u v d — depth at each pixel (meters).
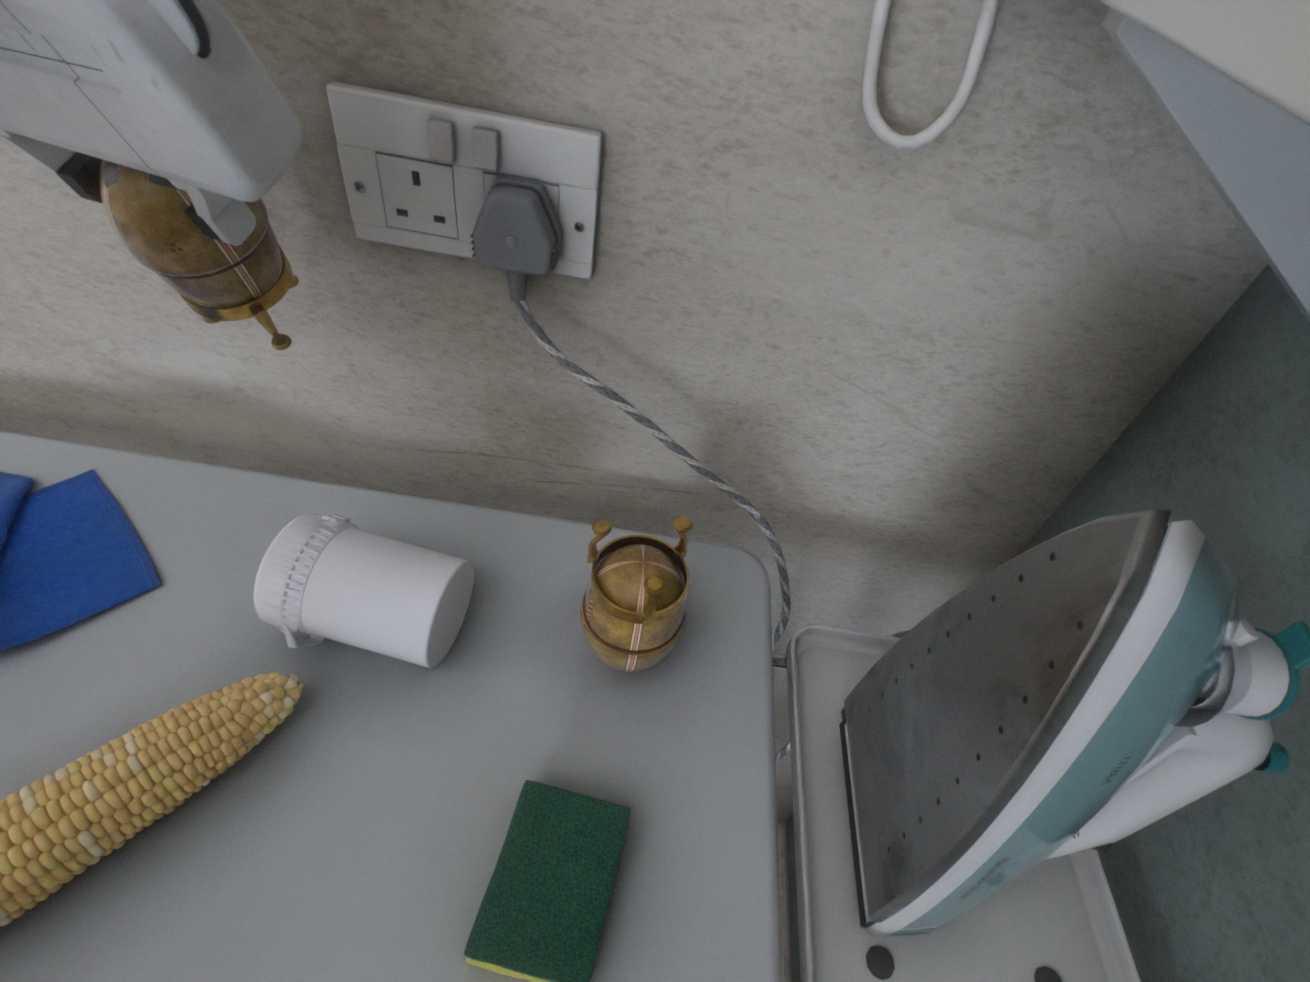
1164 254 0.388
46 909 0.304
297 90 0.361
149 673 0.381
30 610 0.390
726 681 0.432
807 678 0.473
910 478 0.532
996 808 0.254
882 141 0.337
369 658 0.407
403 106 0.354
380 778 0.362
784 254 0.406
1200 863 0.368
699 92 0.346
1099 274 0.399
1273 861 0.330
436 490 0.587
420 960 0.311
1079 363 0.444
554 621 0.443
